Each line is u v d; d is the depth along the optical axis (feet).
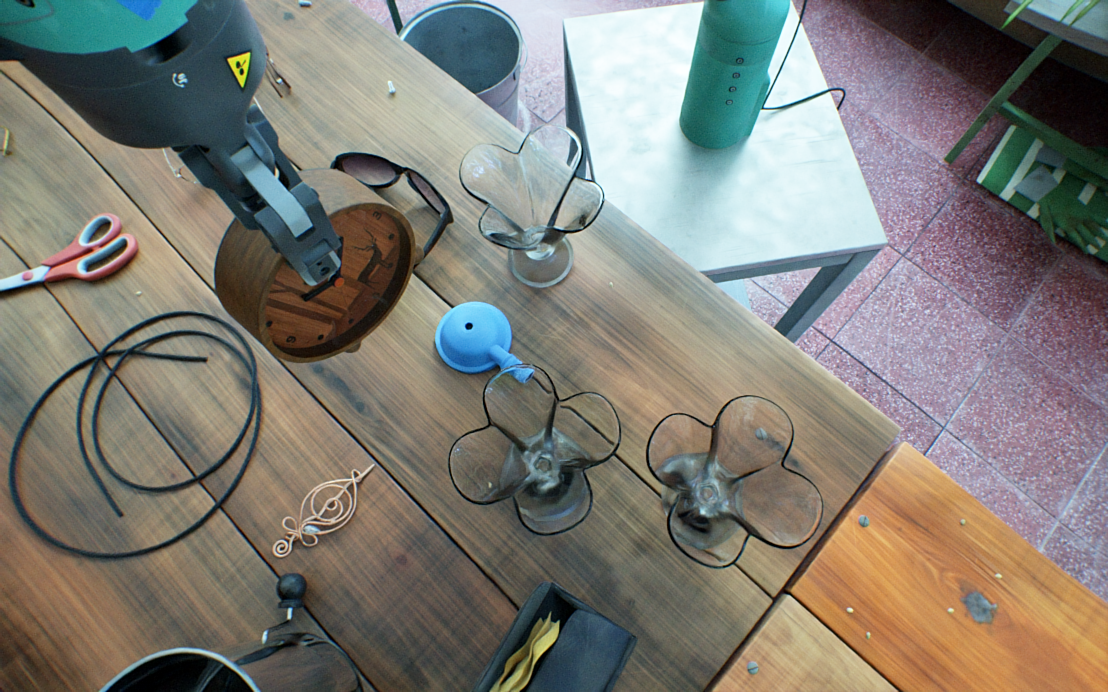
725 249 2.492
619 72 2.806
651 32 2.885
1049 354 4.536
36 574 1.775
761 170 2.617
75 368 1.981
